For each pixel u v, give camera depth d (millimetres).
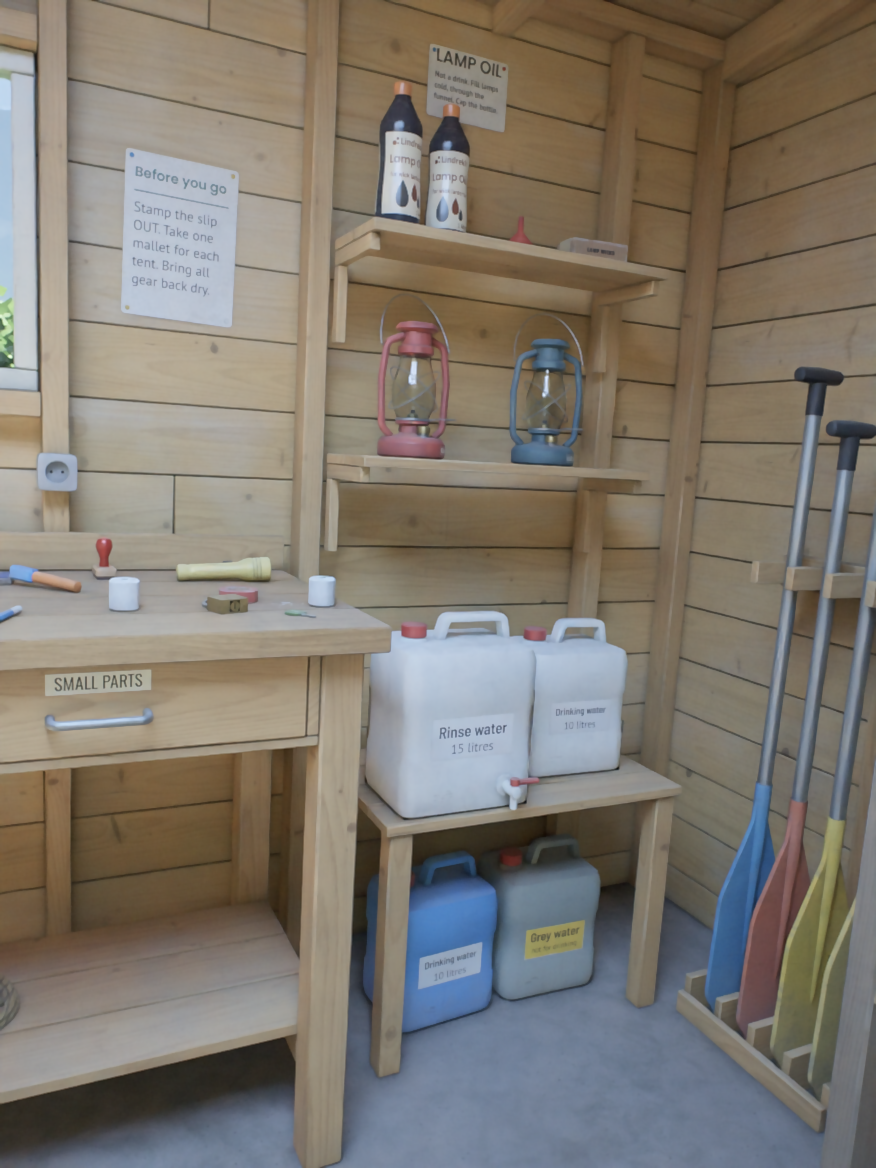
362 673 1321
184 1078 1612
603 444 2120
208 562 1735
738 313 2127
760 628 2077
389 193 1639
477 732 1615
